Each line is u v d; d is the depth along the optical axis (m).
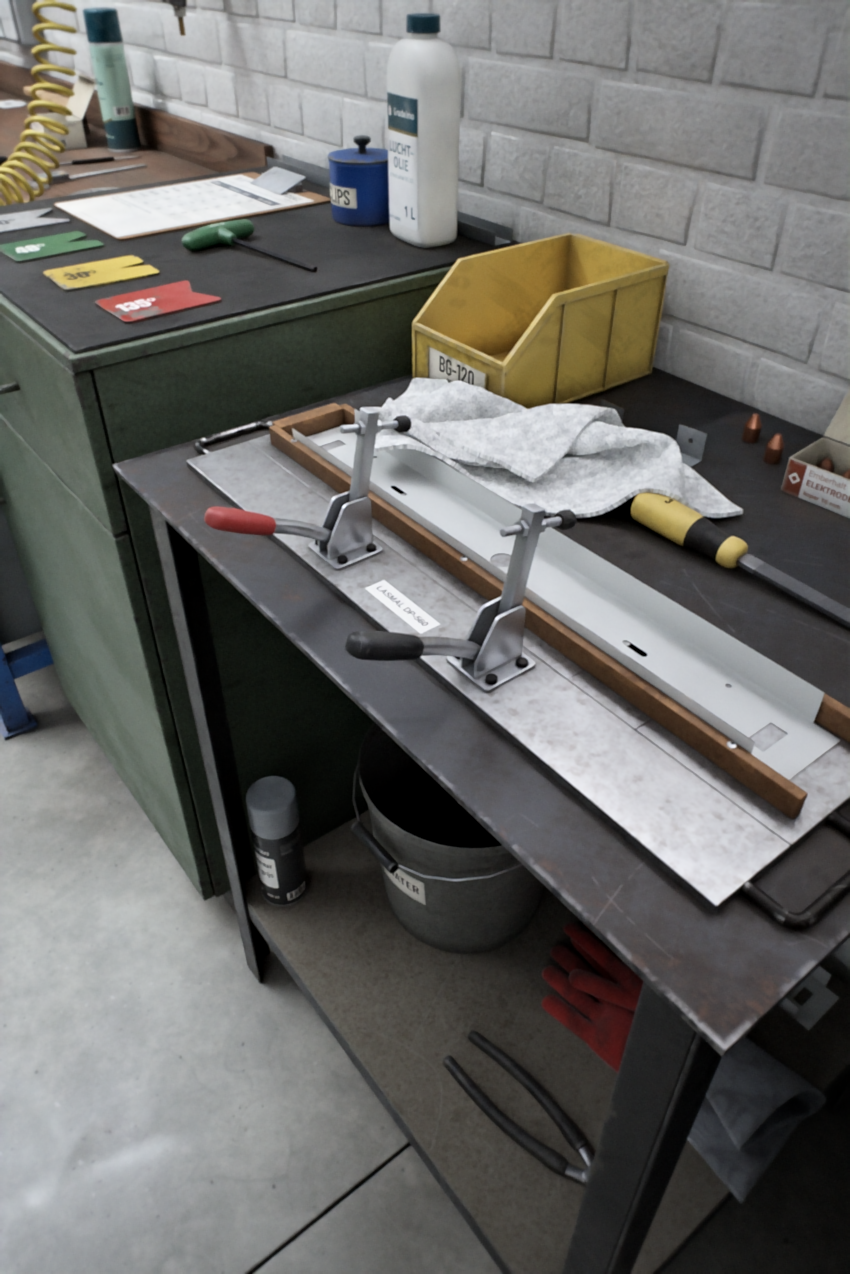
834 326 0.875
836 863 0.502
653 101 0.936
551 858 0.505
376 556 0.728
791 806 0.512
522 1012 1.124
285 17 1.376
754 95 0.854
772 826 0.513
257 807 1.129
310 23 1.335
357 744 1.424
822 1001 1.135
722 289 0.956
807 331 0.899
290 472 0.837
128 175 1.648
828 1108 1.230
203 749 1.090
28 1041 1.302
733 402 0.978
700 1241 1.107
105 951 1.415
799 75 0.812
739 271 0.936
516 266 1.015
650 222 0.995
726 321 0.967
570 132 1.036
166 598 1.058
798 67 0.810
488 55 1.092
